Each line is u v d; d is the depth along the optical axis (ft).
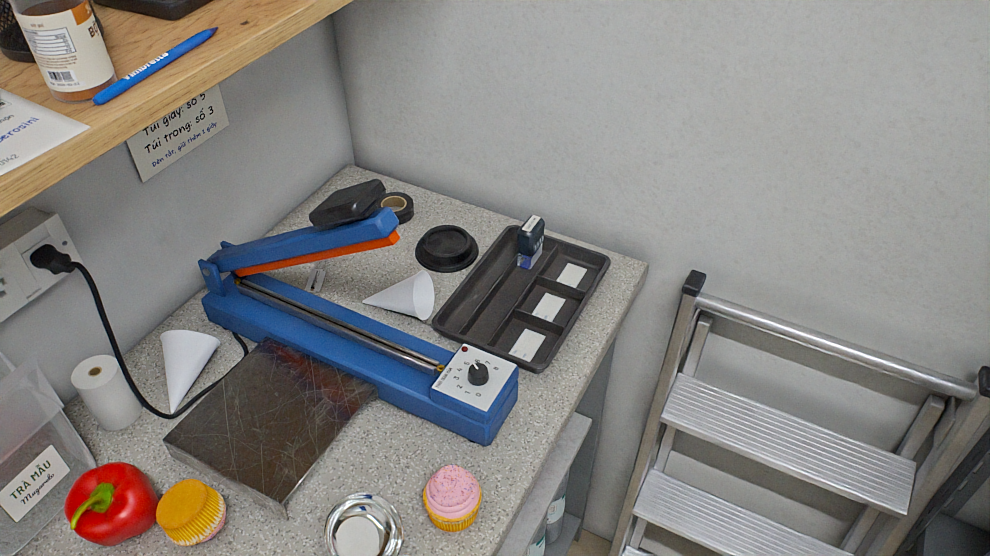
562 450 4.287
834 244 3.090
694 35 2.818
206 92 3.036
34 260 2.414
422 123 3.778
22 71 1.943
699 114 3.014
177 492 2.434
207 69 1.991
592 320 3.264
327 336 2.962
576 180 3.533
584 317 3.277
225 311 3.073
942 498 3.553
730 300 3.543
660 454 4.181
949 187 2.717
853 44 2.569
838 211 2.988
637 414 4.427
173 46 2.055
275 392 2.814
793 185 3.011
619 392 4.378
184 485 2.448
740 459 4.236
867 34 2.527
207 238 3.335
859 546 4.216
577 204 3.624
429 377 2.813
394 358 2.871
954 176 2.684
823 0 2.527
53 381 2.826
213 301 3.101
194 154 3.100
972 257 2.841
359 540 2.467
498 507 2.595
